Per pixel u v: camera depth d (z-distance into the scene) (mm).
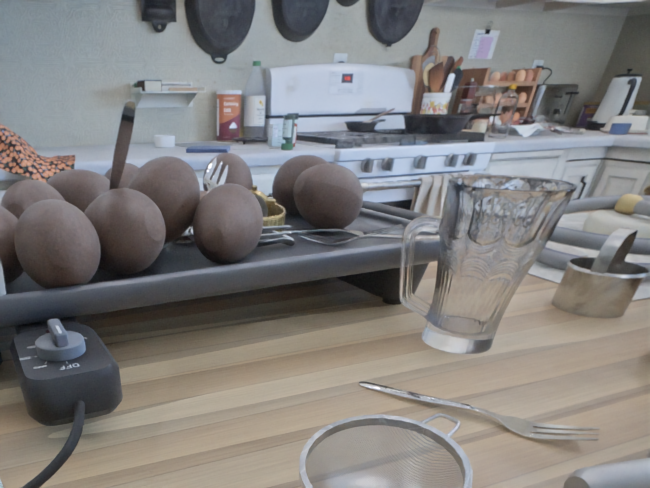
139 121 1995
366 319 464
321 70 2059
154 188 374
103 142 1991
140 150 1779
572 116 2738
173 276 357
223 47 1906
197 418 324
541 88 2353
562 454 288
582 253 630
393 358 395
